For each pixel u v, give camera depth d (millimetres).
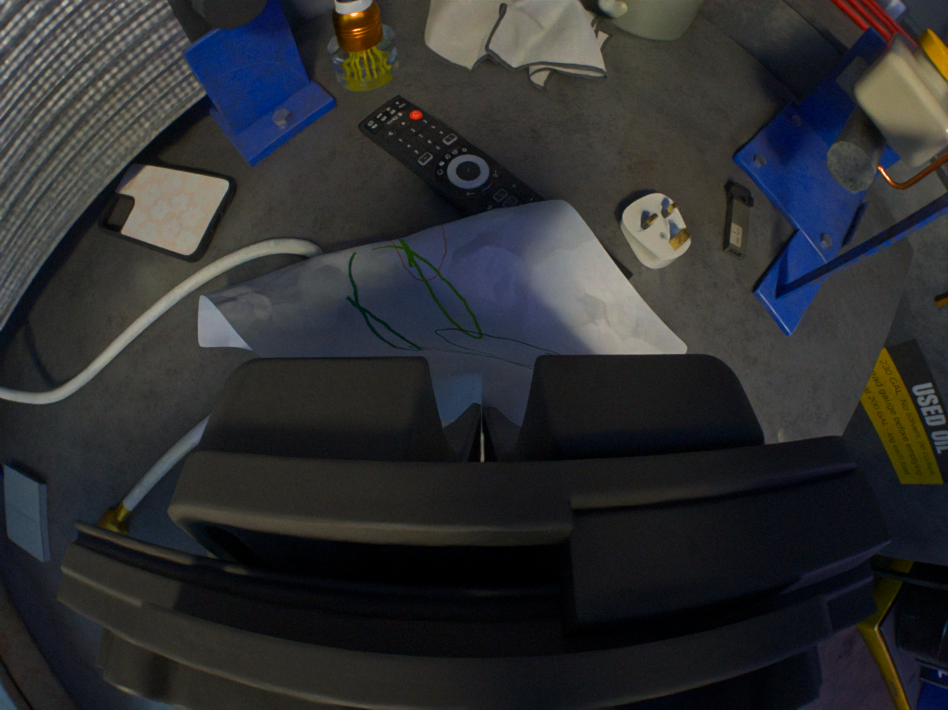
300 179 307
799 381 296
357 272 249
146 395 270
